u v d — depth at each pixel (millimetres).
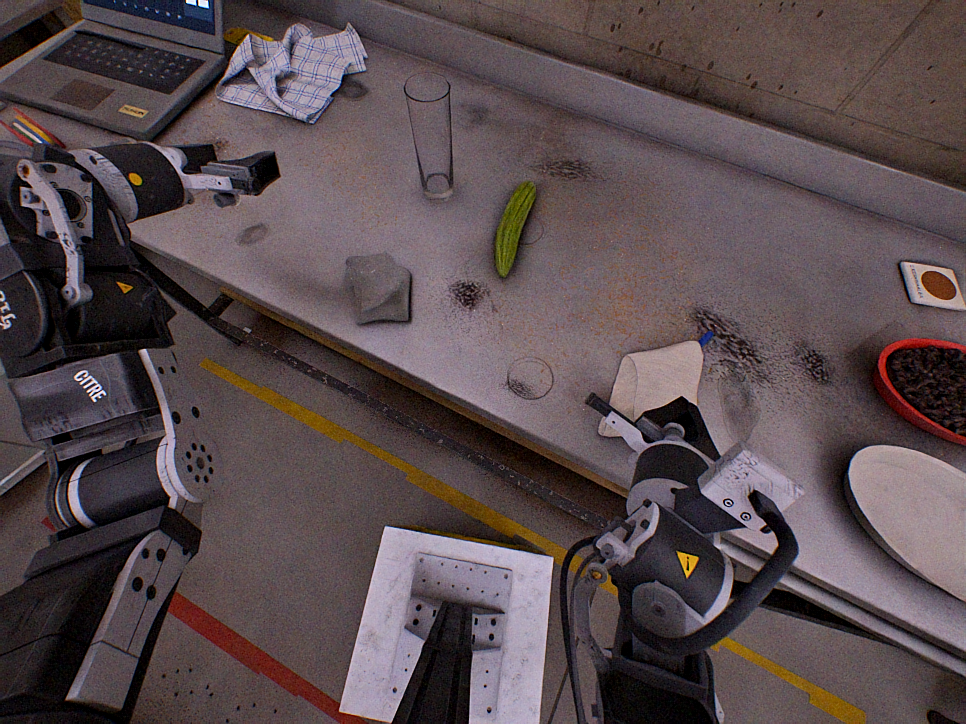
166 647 1114
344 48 769
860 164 584
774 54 546
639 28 592
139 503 269
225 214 601
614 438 474
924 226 612
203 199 612
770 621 1170
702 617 216
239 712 1060
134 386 264
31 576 229
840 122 575
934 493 453
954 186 559
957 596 388
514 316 539
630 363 512
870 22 482
